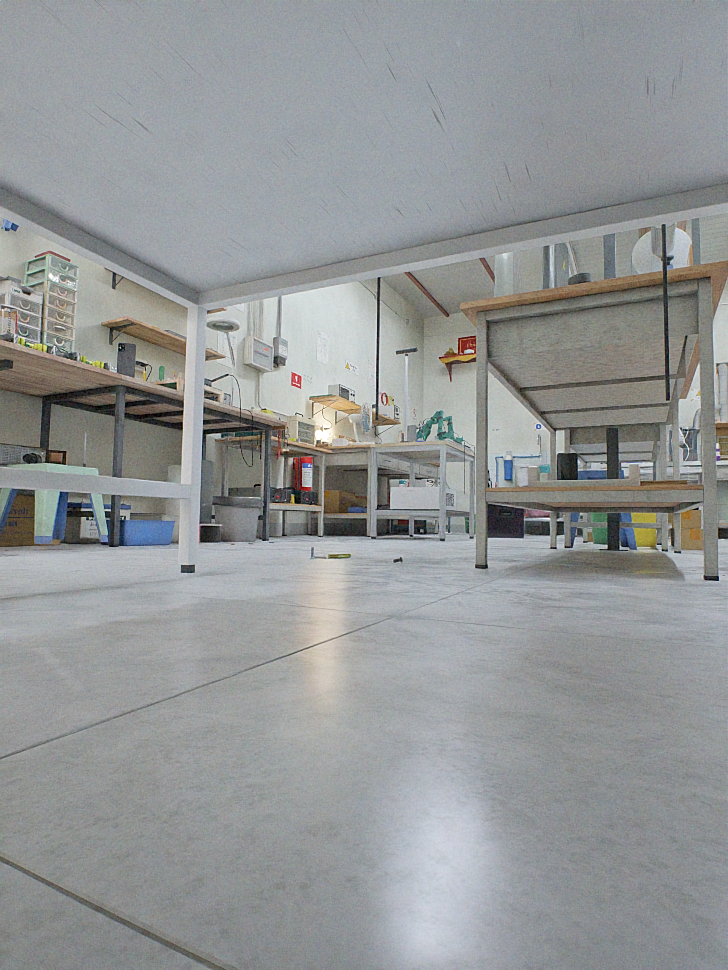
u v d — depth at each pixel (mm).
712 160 846
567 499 1536
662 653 580
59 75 702
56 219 1040
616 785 283
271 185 937
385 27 628
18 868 208
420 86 715
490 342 1692
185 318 3686
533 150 835
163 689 432
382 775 292
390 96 733
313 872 209
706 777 293
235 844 227
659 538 3861
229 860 216
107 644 580
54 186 944
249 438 3771
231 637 627
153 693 421
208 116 775
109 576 1240
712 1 584
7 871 205
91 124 792
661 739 345
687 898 196
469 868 213
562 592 1092
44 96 738
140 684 443
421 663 527
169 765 299
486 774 295
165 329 3529
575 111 752
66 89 725
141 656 533
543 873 211
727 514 5982
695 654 577
